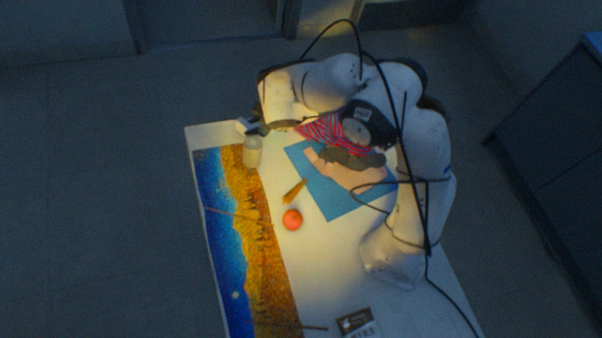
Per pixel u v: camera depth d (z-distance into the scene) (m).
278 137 1.394
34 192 1.895
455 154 2.427
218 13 2.720
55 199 1.894
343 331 1.080
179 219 1.943
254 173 1.302
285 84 1.056
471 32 3.065
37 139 2.036
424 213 0.850
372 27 2.823
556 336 1.948
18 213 1.833
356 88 0.776
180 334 1.689
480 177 2.368
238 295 1.104
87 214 1.883
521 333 1.927
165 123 2.207
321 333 1.089
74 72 2.283
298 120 1.090
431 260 1.251
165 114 2.237
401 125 0.718
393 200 1.339
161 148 2.124
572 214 1.964
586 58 1.754
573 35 2.336
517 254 2.145
